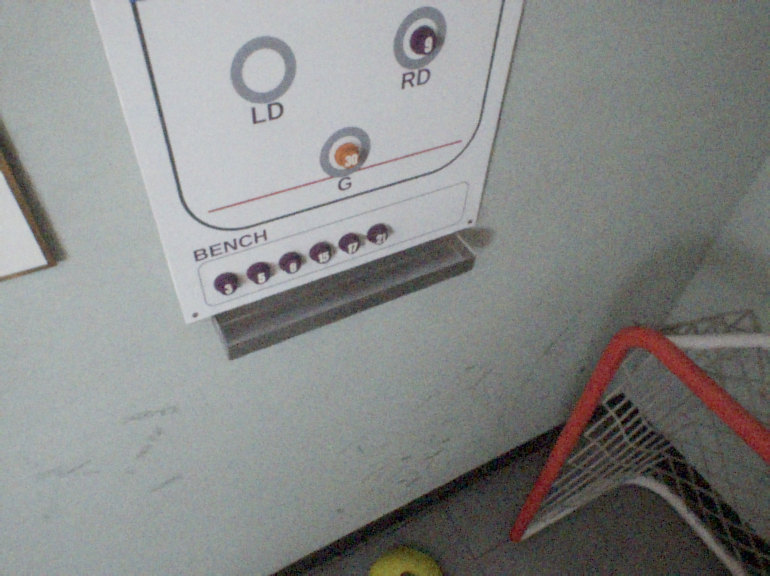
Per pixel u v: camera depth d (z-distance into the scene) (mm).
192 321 684
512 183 821
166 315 675
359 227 713
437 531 1535
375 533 1507
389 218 728
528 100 726
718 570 1501
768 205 1178
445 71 619
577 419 1089
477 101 669
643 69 793
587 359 1417
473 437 1399
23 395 653
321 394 948
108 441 773
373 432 1128
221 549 1147
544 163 825
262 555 1262
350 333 874
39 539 843
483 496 1603
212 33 479
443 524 1548
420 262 808
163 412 788
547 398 1464
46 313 596
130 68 467
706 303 1378
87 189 530
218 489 990
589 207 960
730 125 1002
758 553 1350
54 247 552
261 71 521
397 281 782
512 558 1497
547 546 1521
